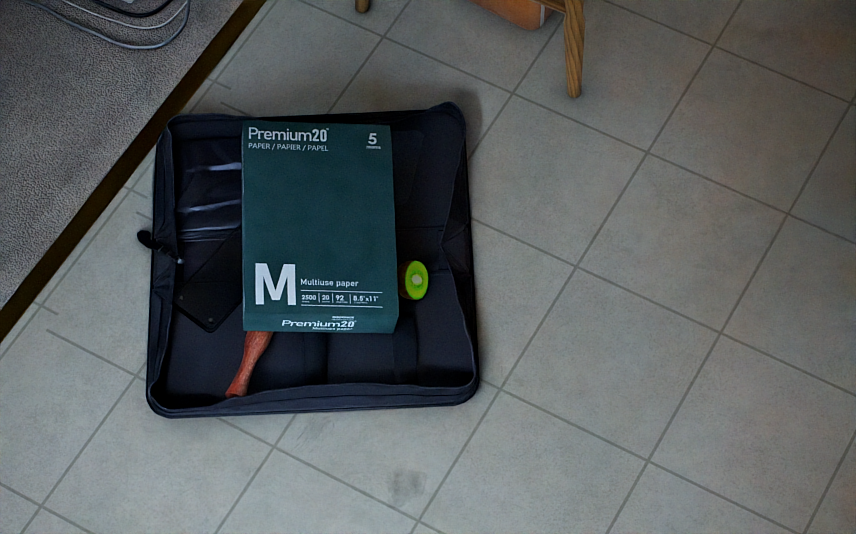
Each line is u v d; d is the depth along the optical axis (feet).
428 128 8.697
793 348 8.107
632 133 8.686
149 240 8.402
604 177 8.569
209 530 7.749
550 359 8.108
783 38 8.939
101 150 8.709
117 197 8.577
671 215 8.459
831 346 8.108
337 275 7.986
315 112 8.788
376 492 7.816
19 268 8.400
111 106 8.832
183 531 7.749
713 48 8.919
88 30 9.036
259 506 7.797
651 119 8.723
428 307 8.228
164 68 8.936
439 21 9.037
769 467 7.831
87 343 8.201
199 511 7.792
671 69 8.863
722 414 7.958
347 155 8.227
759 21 8.992
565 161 8.618
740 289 8.259
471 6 9.078
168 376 8.089
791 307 8.208
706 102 8.764
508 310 8.234
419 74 8.883
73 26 9.074
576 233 8.423
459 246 8.357
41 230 8.498
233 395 7.940
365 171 8.209
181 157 8.631
